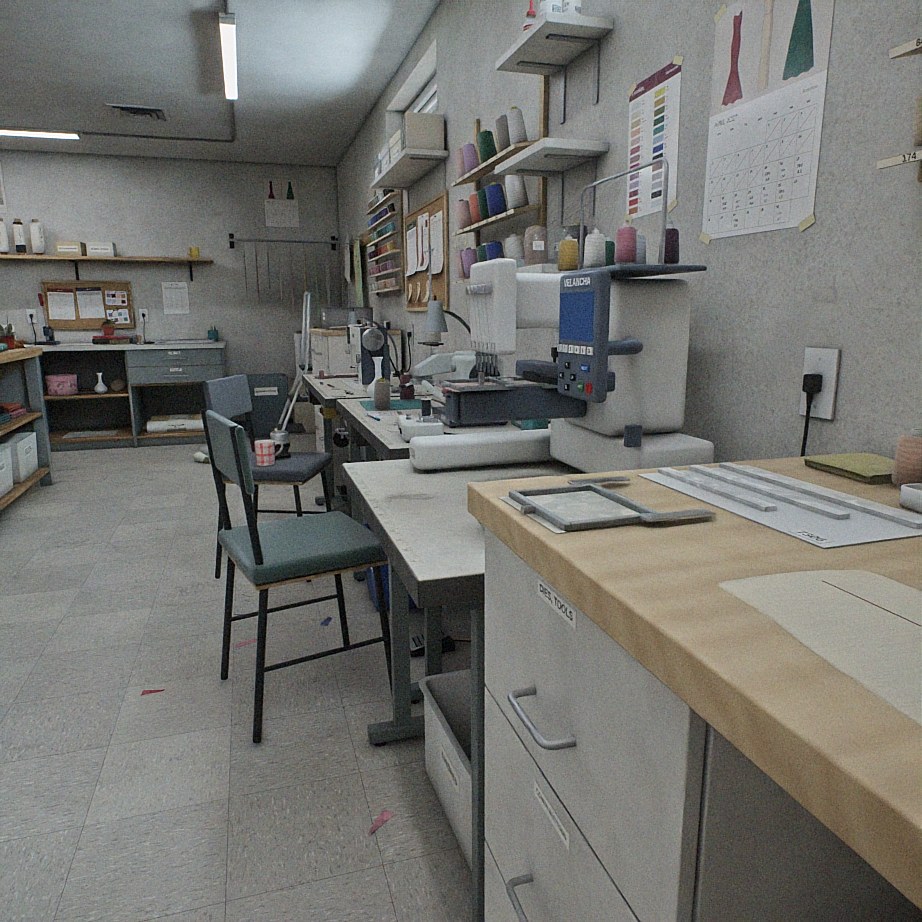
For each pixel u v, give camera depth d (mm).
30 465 4358
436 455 1578
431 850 1455
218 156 6030
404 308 4144
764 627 491
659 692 534
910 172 985
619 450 1334
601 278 1035
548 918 793
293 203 6434
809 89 1145
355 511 3029
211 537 3511
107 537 3524
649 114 1586
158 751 1792
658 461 1272
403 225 4024
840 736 365
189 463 5265
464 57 2795
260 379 6240
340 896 1342
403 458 1799
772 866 550
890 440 1045
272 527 2050
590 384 1073
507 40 2358
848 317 1102
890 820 316
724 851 532
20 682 2135
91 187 5949
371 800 1606
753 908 554
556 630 716
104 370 6222
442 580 965
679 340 1343
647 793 562
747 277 1316
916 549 649
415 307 3815
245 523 3742
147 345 5729
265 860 1432
